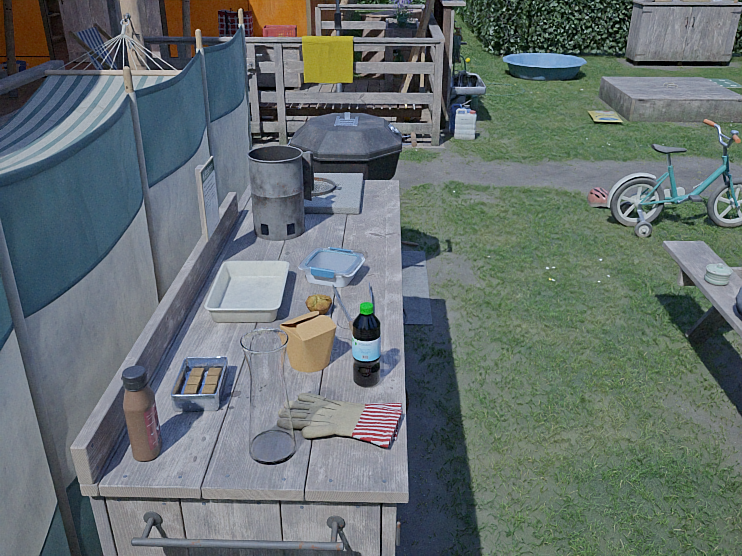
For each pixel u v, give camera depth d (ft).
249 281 6.710
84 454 4.142
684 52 33.333
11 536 4.962
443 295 12.426
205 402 4.864
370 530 4.453
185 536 4.543
